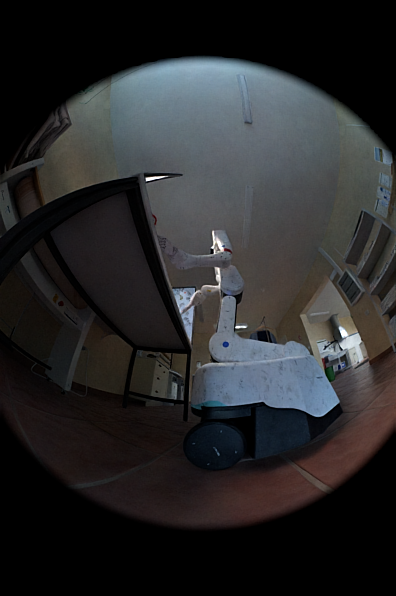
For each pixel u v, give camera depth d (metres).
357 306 1.373
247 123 0.852
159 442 0.356
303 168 1.242
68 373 0.545
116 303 0.856
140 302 0.835
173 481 0.100
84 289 0.754
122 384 1.712
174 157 1.392
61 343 0.699
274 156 1.234
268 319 4.633
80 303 0.859
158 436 0.434
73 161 0.540
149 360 2.080
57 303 0.585
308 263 2.752
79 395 0.672
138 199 0.364
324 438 0.146
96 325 1.418
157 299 0.807
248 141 1.119
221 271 0.945
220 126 0.960
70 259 0.558
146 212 0.432
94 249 0.532
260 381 0.338
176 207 2.061
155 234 0.521
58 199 0.096
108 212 0.409
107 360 1.514
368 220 0.743
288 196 1.726
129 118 0.651
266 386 0.323
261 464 0.156
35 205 0.262
